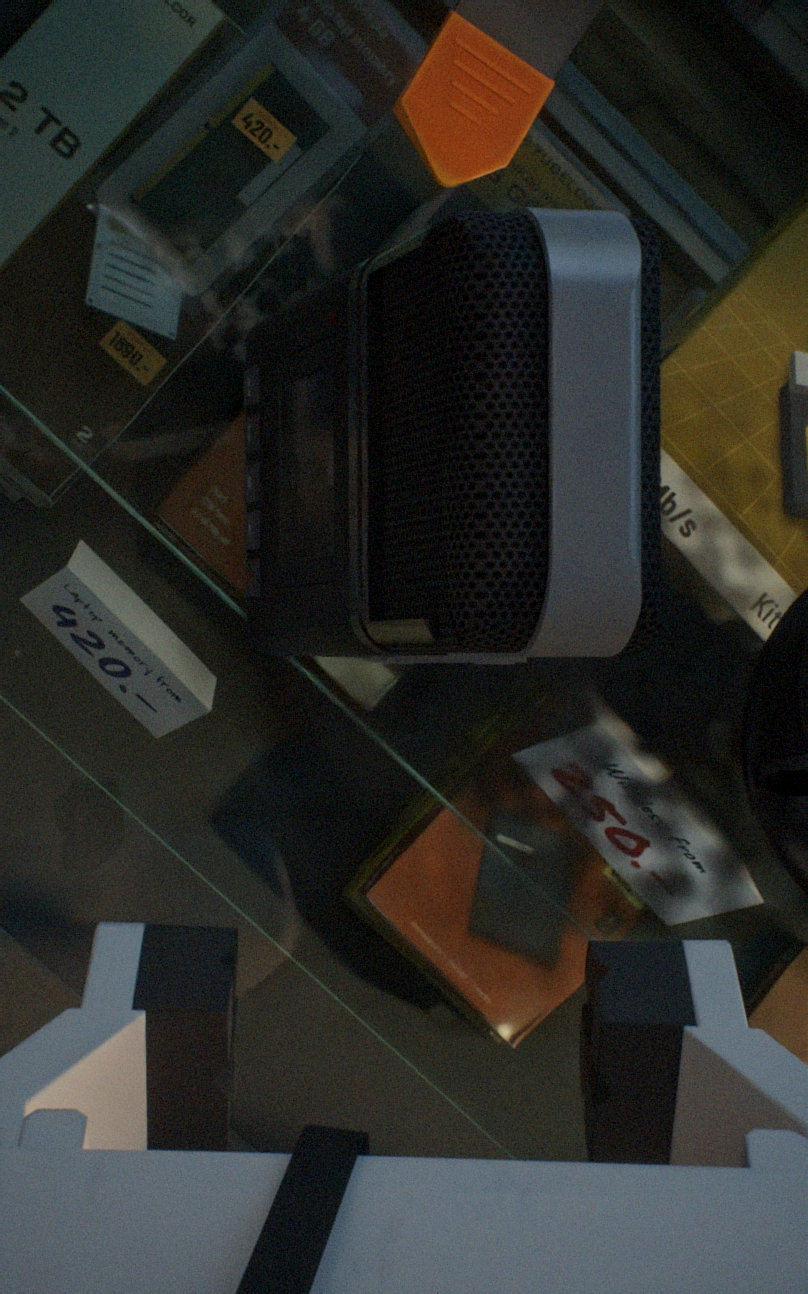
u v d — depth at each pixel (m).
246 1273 0.191
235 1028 0.261
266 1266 0.193
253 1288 0.189
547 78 0.443
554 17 0.445
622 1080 0.249
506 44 0.442
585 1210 0.207
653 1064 0.248
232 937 0.256
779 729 0.445
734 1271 0.202
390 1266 0.201
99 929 0.256
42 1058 0.236
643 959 0.255
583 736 0.447
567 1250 0.203
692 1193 0.210
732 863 0.455
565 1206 0.208
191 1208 0.206
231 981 0.250
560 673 0.446
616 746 0.449
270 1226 0.199
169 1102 0.250
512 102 0.441
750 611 0.456
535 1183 0.211
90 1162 0.211
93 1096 0.240
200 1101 0.250
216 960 0.253
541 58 0.444
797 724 0.442
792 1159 0.226
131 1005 0.245
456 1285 0.199
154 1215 0.205
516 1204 0.208
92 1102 0.240
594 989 0.257
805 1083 0.237
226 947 0.255
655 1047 0.247
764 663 0.454
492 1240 0.204
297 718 0.433
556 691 0.446
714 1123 0.244
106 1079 0.241
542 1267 0.202
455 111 0.438
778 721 0.446
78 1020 0.242
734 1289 0.200
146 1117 0.251
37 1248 0.201
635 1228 0.206
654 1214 0.207
